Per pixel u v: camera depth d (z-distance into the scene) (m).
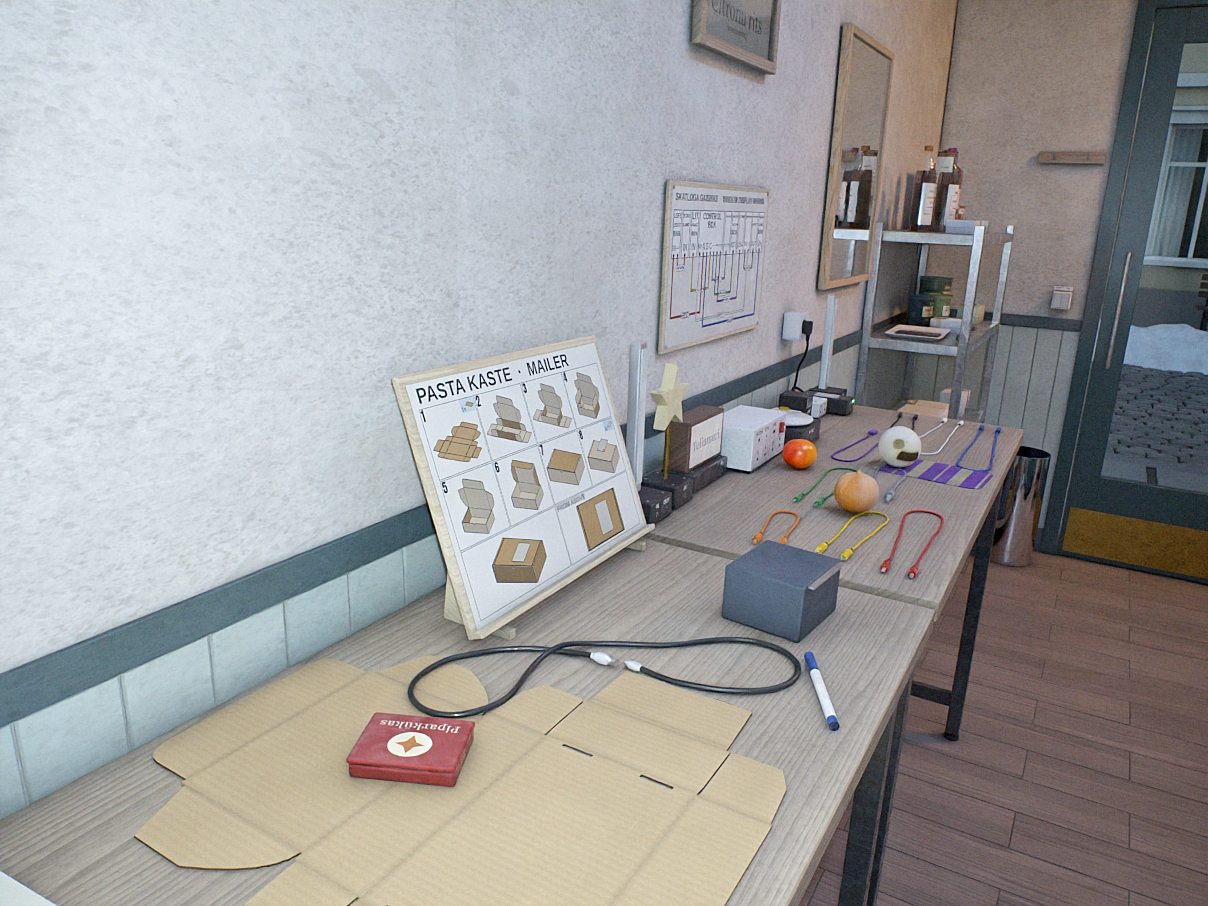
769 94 1.912
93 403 0.733
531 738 0.846
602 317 1.449
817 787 0.791
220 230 0.809
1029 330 3.594
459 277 1.117
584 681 0.956
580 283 1.371
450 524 1.008
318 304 0.926
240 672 0.914
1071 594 3.351
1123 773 2.263
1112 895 1.846
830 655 1.029
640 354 1.381
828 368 2.340
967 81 3.506
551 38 1.197
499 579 1.062
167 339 0.782
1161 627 3.095
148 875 0.660
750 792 0.777
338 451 0.987
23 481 0.694
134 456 0.774
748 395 2.110
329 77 0.886
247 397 0.868
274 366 0.890
